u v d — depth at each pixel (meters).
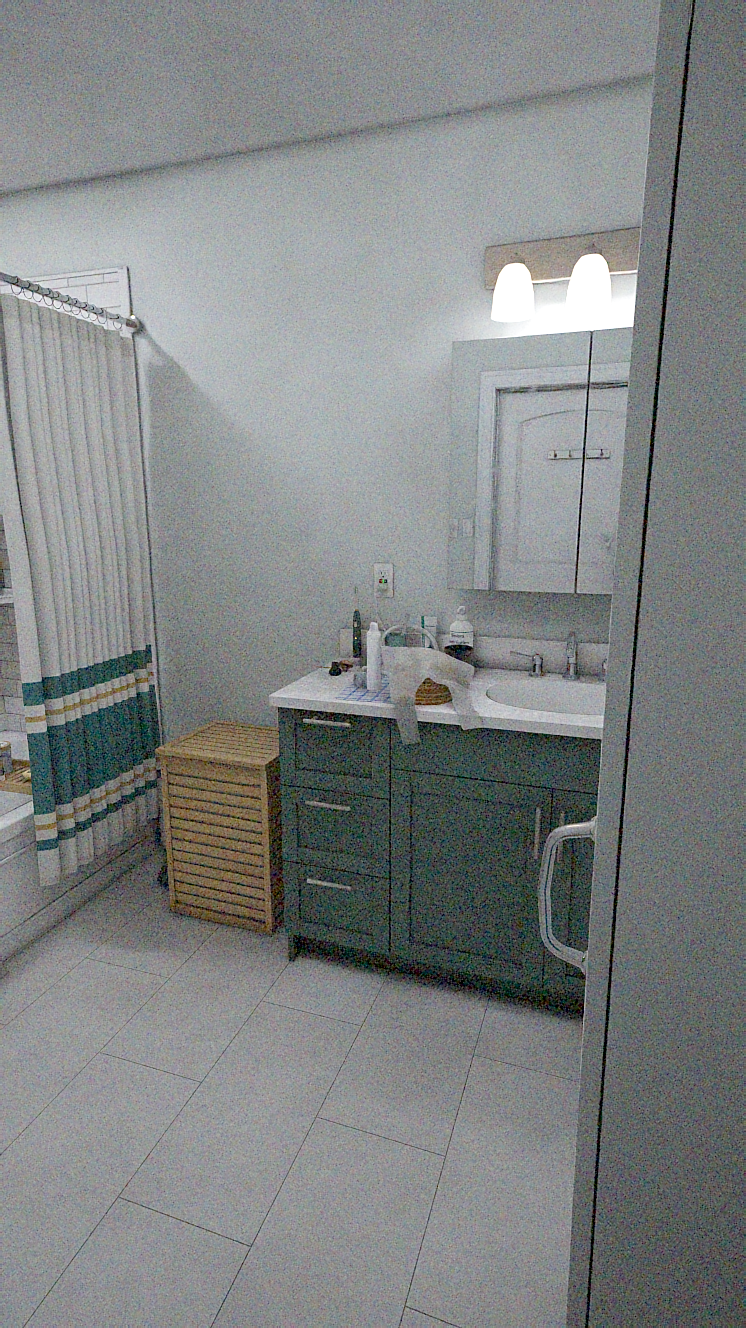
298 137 2.157
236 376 2.413
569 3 1.598
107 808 2.506
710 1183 0.603
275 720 2.643
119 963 2.210
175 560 2.643
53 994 2.076
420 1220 1.428
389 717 1.881
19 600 2.080
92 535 2.319
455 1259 1.357
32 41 1.728
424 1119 1.654
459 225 2.088
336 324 2.265
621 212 1.948
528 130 1.982
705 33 0.447
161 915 2.462
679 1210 0.618
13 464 2.018
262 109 2.007
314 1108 1.684
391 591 2.382
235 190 2.284
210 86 1.900
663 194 0.471
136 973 2.163
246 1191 1.488
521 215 2.029
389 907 2.037
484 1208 1.451
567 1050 1.858
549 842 0.621
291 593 2.513
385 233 2.160
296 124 2.084
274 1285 1.315
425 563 2.329
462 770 1.872
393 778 1.944
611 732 0.554
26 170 2.382
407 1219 1.430
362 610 2.437
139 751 2.622
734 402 0.480
